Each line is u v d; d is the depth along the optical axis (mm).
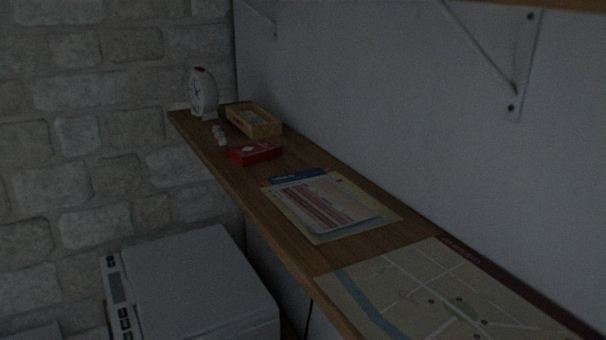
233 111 1020
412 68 626
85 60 1084
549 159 468
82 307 1334
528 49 458
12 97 1045
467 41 419
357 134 782
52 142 1129
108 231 1277
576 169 444
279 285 1302
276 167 815
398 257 568
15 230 1158
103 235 1276
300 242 597
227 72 1265
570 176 451
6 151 1081
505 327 460
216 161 838
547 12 439
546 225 486
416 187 668
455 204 603
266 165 823
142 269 1172
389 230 625
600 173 424
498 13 488
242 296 1080
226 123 1036
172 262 1200
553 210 475
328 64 822
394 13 636
